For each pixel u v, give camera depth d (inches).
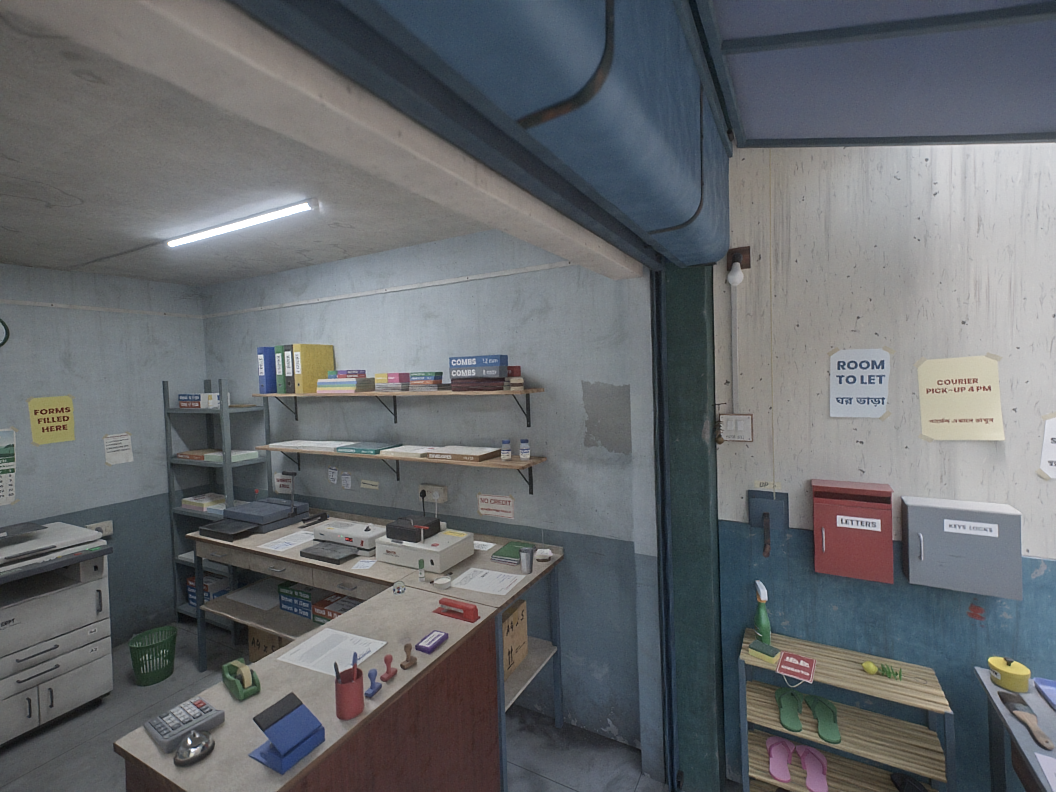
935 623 71.53
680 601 83.11
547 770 89.44
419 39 23.54
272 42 25.17
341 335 127.70
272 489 144.59
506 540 105.13
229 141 62.89
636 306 84.01
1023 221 65.17
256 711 56.29
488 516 107.97
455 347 110.05
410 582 88.66
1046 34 41.62
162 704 112.61
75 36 22.31
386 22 22.25
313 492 136.19
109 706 113.05
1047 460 65.16
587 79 28.70
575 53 26.59
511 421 103.85
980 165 66.88
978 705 69.86
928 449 70.84
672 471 82.54
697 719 82.84
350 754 53.18
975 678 69.82
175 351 151.06
